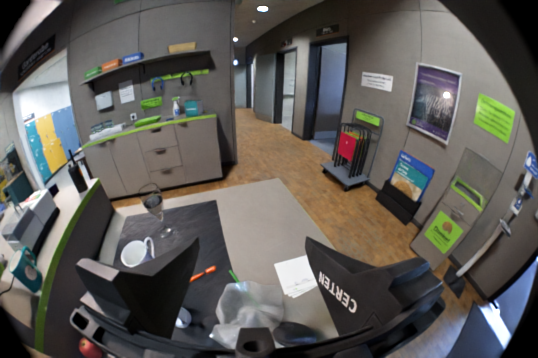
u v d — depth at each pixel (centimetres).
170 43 139.3
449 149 97.8
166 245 50.1
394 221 156.7
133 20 97.7
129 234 51.1
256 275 44.2
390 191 171.4
